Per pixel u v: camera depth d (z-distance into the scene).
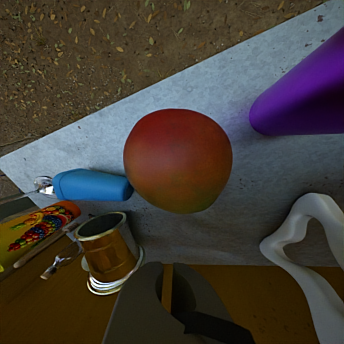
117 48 0.707
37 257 0.865
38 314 0.479
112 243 0.177
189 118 0.077
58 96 0.894
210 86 0.129
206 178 0.081
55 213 0.219
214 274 0.441
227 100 0.131
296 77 0.071
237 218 0.195
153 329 0.053
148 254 0.287
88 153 0.195
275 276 0.387
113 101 0.837
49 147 0.205
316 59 0.061
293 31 0.103
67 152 0.202
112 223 0.246
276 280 0.377
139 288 0.077
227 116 0.138
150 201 0.107
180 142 0.072
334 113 0.060
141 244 0.275
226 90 0.128
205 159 0.076
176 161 0.074
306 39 0.103
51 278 0.642
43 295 0.555
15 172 0.249
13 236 0.163
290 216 0.162
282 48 0.108
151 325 0.054
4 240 0.155
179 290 0.094
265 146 0.144
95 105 0.873
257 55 0.113
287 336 0.276
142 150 0.081
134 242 0.220
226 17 0.578
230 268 0.447
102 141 0.181
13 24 0.753
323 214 0.128
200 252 0.249
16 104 0.987
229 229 0.208
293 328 0.284
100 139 0.180
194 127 0.075
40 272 0.709
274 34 0.105
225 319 0.059
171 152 0.074
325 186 0.150
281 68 0.113
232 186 0.173
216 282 0.415
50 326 0.425
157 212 0.223
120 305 0.064
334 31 0.099
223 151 0.081
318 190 0.154
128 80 0.766
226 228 0.209
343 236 0.110
